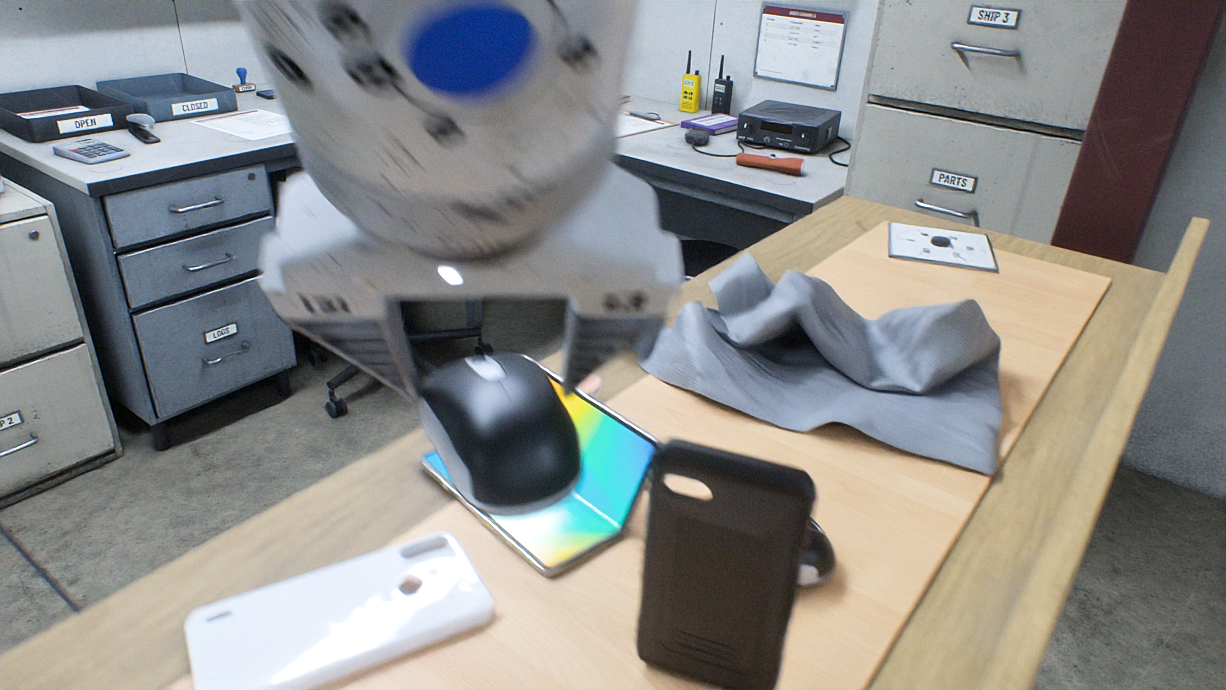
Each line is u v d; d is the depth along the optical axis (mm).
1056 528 469
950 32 1614
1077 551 453
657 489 400
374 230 184
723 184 2019
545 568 513
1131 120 1054
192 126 2215
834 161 2194
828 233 1096
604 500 563
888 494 606
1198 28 981
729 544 399
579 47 138
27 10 2191
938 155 1709
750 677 432
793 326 764
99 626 470
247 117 2320
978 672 471
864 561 542
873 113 1760
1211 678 1677
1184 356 2134
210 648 443
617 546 543
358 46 127
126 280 1909
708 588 416
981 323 710
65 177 1839
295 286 242
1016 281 973
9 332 1822
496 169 160
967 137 1663
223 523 1939
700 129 2327
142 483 2052
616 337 312
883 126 1757
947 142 1689
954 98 1652
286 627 458
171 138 2105
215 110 2329
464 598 483
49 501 1978
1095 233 1124
